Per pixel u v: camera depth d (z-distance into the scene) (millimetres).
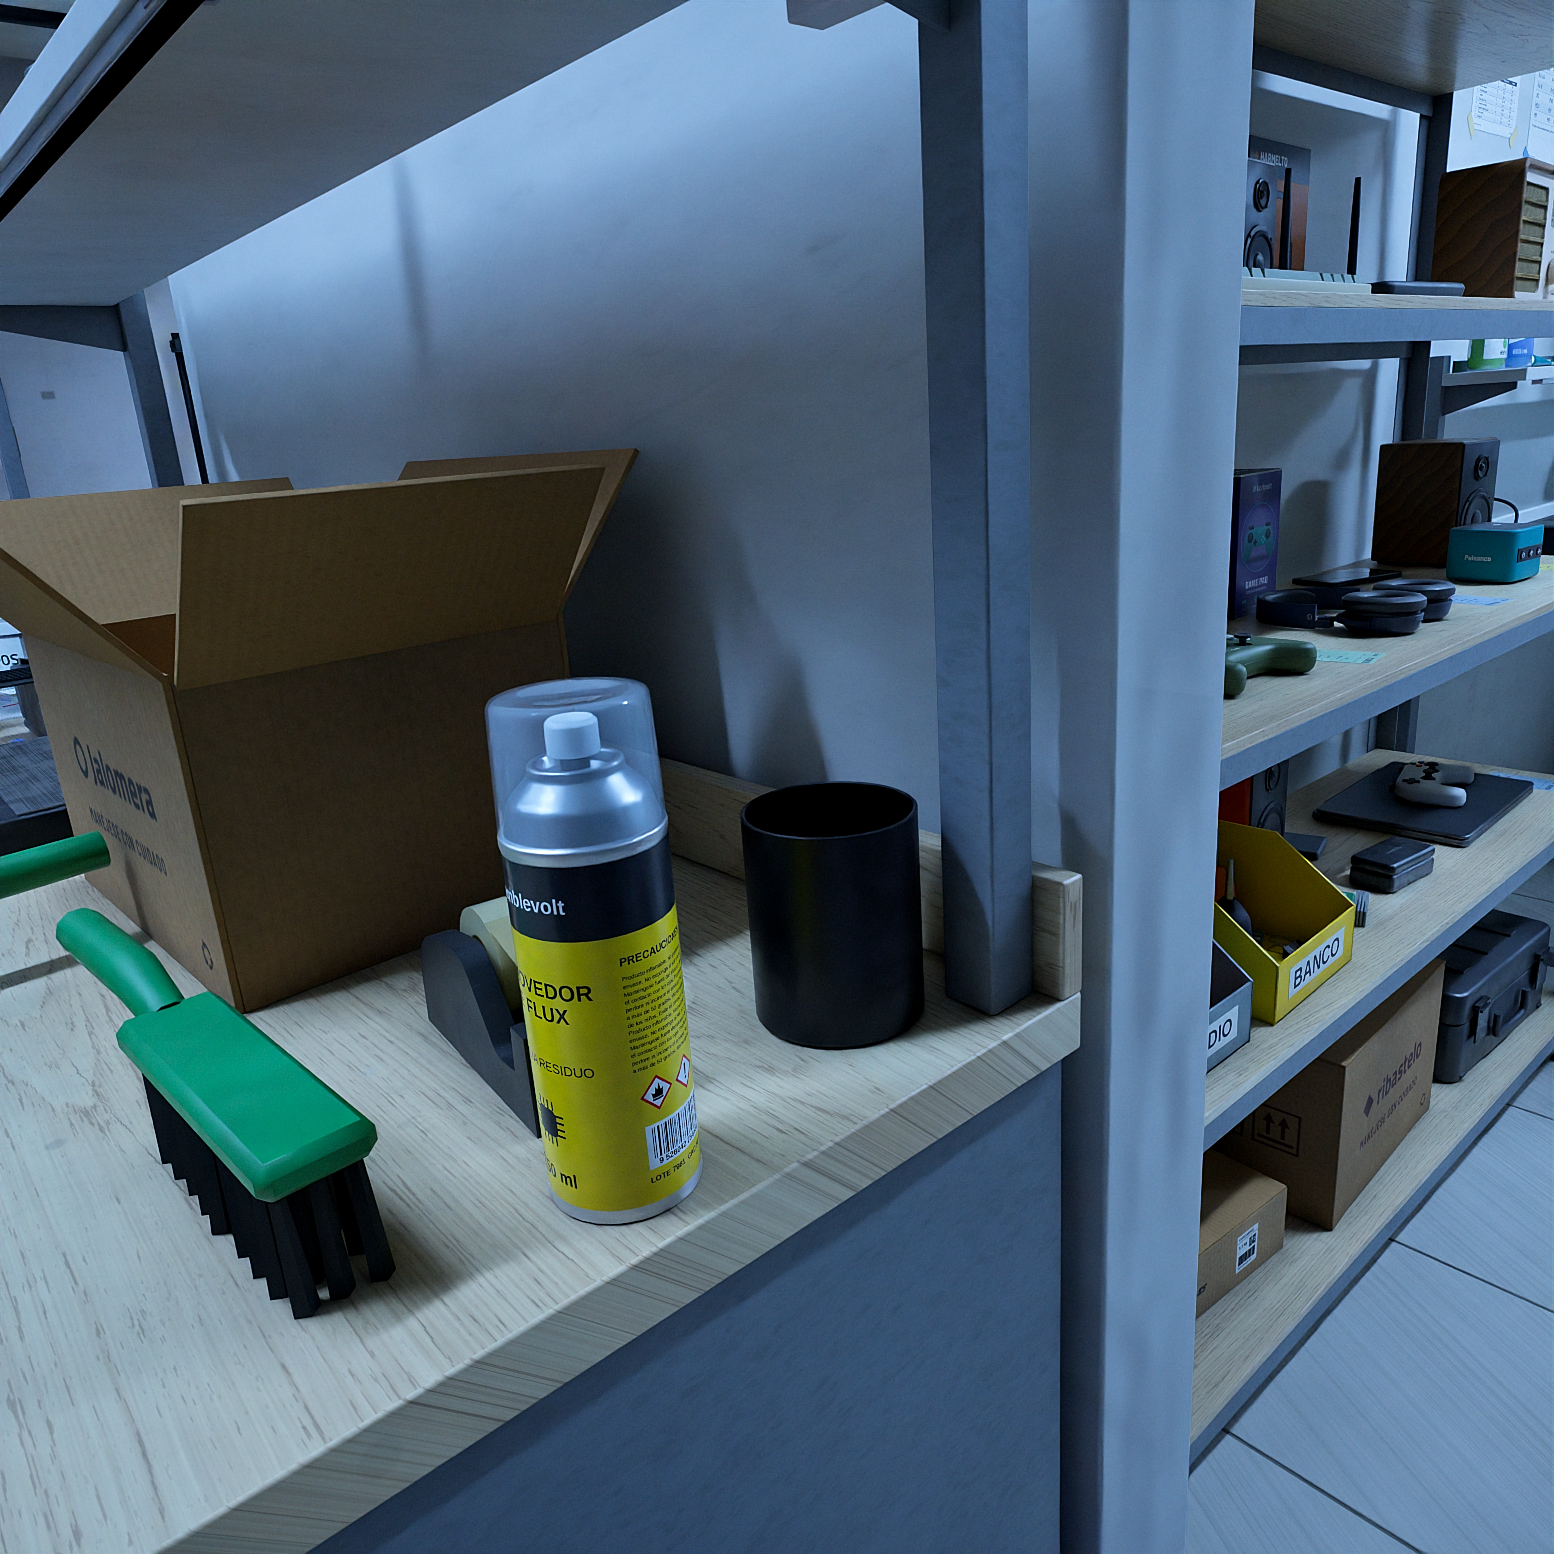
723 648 731
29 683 1158
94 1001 612
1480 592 1580
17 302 1244
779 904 500
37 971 655
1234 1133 1529
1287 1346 1329
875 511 604
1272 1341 1302
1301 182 1434
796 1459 483
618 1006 385
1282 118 1630
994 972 524
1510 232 1432
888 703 631
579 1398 397
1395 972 1346
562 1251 398
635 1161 403
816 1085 486
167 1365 360
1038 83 477
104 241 952
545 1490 395
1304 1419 1342
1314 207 1731
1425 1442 1301
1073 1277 630
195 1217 430
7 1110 512
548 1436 391
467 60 572
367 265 975
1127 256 470
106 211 844
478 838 661
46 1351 369
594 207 722
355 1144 370
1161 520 521
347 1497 332
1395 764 1971
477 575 603
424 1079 513
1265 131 1608
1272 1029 1219
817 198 582
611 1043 388
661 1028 397
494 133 785
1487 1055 1817
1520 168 1410
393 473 1035
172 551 827
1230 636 1245
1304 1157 1464
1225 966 1197
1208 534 550
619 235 710
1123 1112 594
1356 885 1553
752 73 595
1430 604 1401
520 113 757
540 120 742
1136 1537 698
